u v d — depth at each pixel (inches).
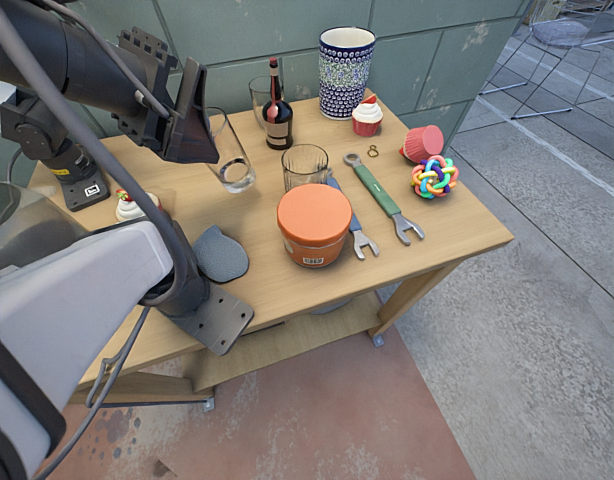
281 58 22.73
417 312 44.37
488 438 34.46
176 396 27.38
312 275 14.56
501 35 27.81
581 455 33.28
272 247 15.70
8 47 2.88
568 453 33.42
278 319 13.54
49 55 6.79
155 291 10.65
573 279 47.24
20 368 3.07
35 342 3.68
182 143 10.16
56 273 4.68
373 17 22.43
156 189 18.80
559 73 92.78
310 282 14.31
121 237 7.39
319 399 37.38
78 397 16.03
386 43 24.59
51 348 3.92
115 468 33.51
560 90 86.04
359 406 36.80
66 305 4.56
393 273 14.52
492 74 93.50
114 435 35.49
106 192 18.16
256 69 22.80
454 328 42.71
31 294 3.96
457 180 18.68
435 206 17.30
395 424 35.52
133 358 12.26
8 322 3.38
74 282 4.95
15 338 3.39
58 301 4.42
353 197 17.93
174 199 18.19
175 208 17.70
